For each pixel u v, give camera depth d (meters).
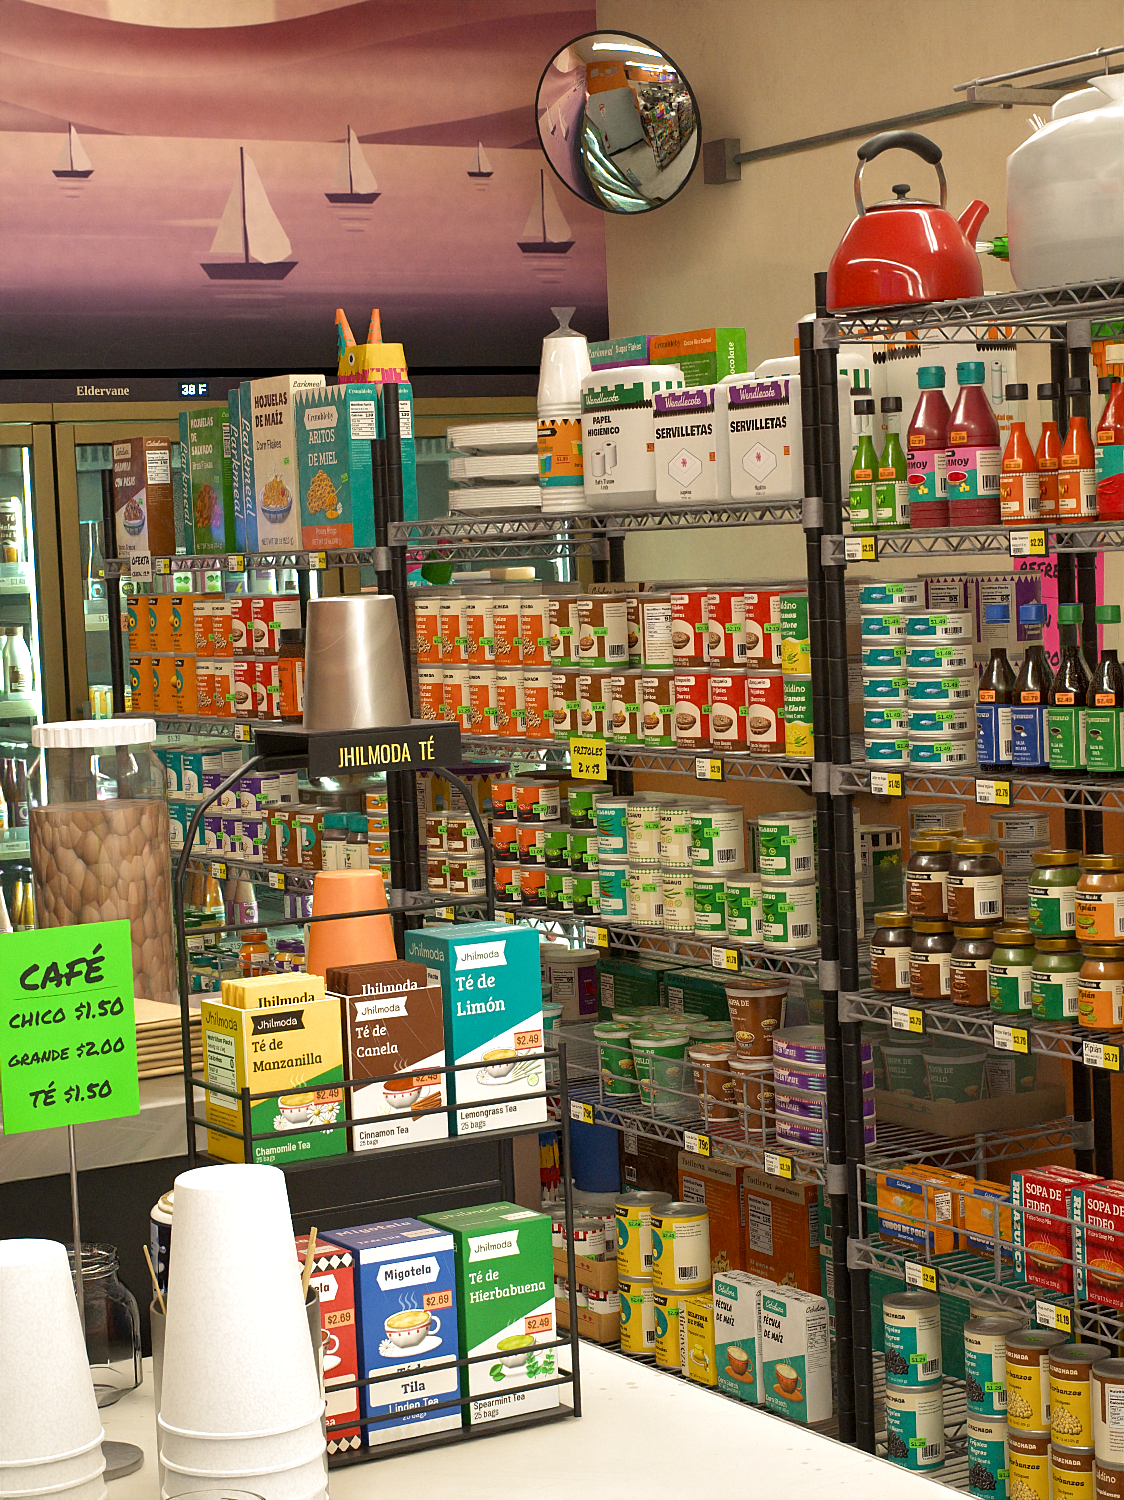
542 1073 2.040
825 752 3.991
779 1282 4.701
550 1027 4.809
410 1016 1.985
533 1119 2.038
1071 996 3.619
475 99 7.804
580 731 4.576
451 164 7.775
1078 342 4.115
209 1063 1.971
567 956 5.308
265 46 7.494
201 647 5.717
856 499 3.879
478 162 7.816
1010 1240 3.804
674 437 4.258
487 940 2.014
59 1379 1.671
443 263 7.775
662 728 4.353
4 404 7.179
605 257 8.024
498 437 4.772
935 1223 3.833
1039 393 3.647
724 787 7.723
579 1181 7.886
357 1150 1.970
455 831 4.902
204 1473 1.630
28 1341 1.663
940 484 3.759
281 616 5.473
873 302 3.719
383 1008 1.975
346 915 2.043
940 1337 3.959
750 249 7.448
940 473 3.758
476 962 2.010
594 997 5.332
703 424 4.199
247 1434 1.626
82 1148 2.284
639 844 4.422
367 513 5.158
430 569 5.993
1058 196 3.523
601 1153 7.836
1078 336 4.115
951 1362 4.349
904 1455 3.949
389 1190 2.428
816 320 3.903
